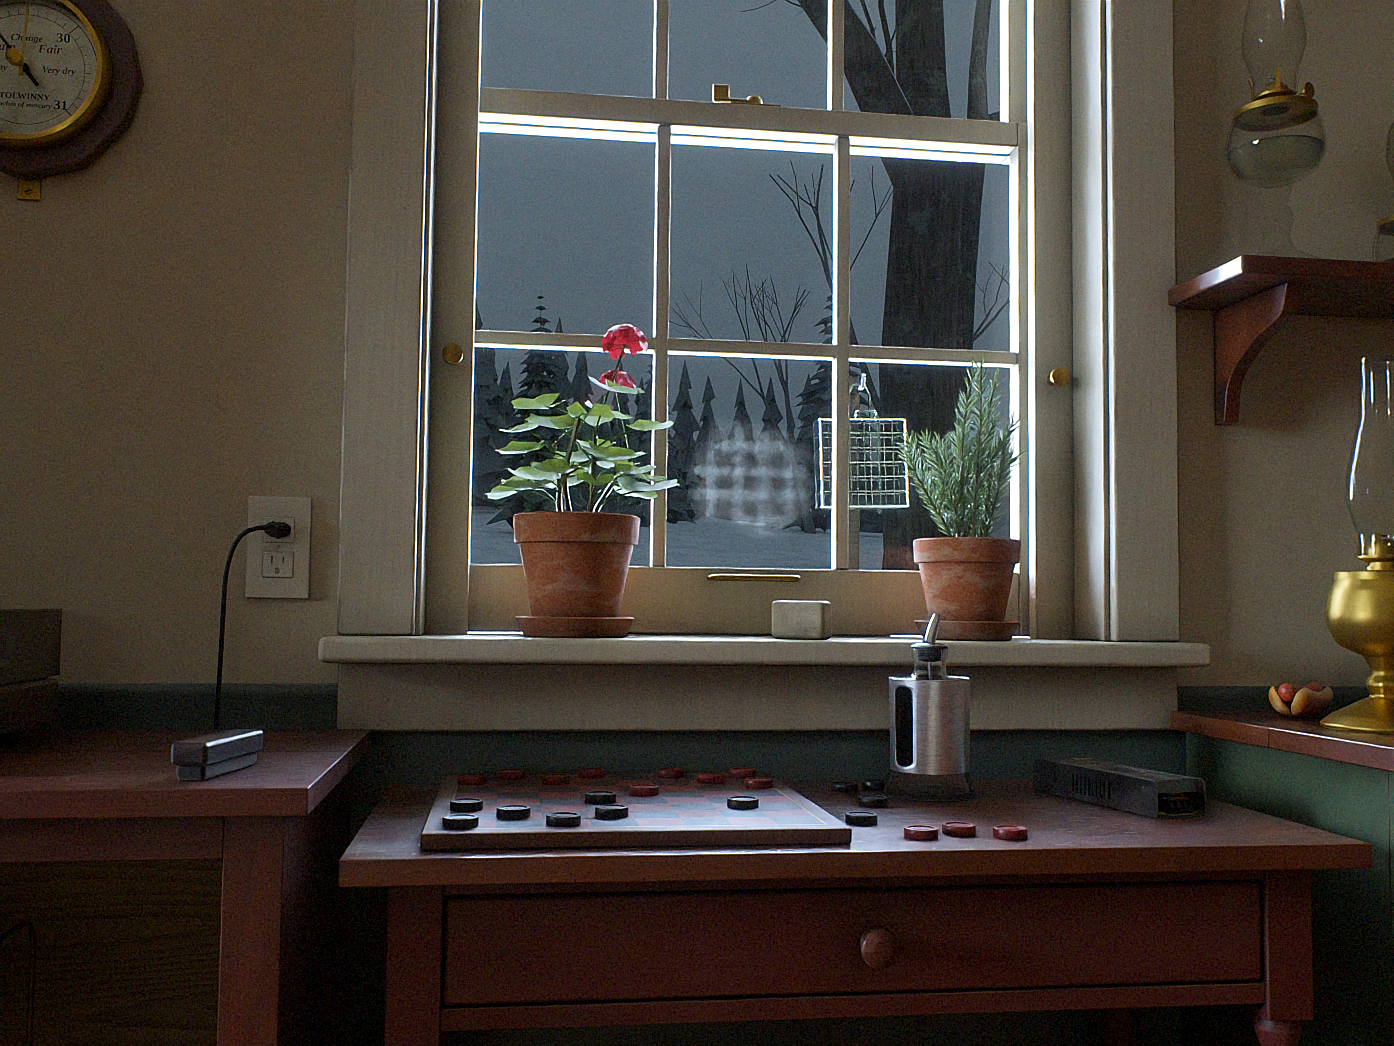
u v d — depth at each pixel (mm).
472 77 1589
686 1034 1472
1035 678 1537
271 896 978
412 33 1474
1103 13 1615
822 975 1083
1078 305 1660
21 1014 1335
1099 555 1586
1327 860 1111
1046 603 1655
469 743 1456
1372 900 1206
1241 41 1642
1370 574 1313
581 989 1055
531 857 1017
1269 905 1138
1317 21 1659
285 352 1453
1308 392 1628
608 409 1446
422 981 1034
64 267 1425
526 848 1048
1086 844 1098
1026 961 1109
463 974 1042
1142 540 1563
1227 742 1454
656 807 1180
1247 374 1618
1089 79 1641
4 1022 1333
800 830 1079
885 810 1268
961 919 1103
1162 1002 1124
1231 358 1569
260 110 1465
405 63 1470
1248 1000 1135
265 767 1080
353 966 1424
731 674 1486
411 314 1455
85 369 1422
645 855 1030
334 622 1445
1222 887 1137
